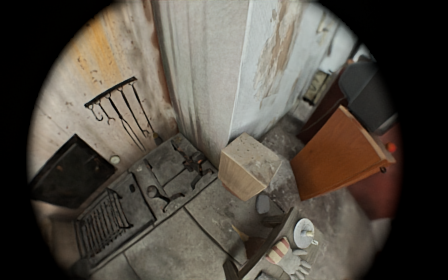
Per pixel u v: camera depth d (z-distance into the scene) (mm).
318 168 496
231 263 401
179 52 291
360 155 223
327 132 410
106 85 284
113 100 360
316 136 502
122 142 561
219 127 453
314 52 456
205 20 142
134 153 697
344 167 310
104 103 330
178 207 619
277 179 734
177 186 687
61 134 206
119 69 281
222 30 149
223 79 270
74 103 203
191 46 239
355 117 246
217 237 534
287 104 924
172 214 594
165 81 514
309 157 579
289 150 889
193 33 195
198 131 633
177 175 710
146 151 783
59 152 221
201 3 104
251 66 220
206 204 637
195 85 377
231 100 308
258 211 594
